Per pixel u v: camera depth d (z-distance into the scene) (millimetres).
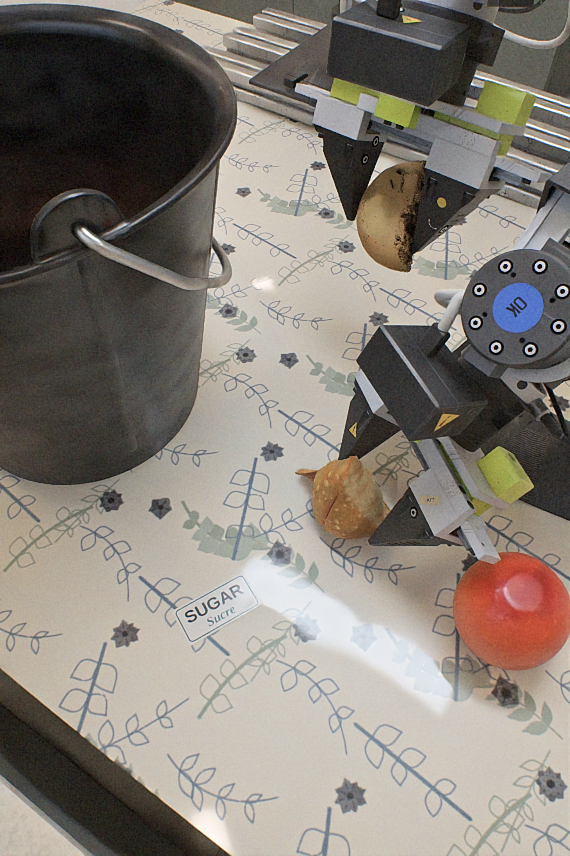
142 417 496
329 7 1470
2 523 523
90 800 719
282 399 597
